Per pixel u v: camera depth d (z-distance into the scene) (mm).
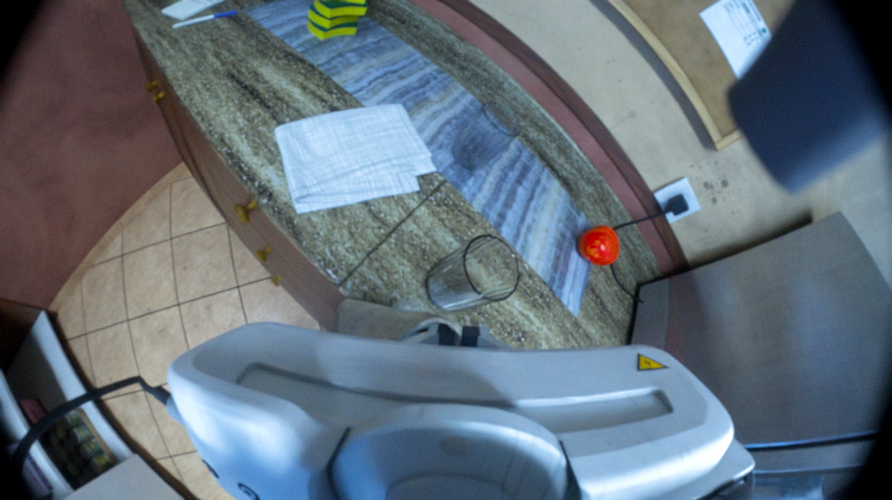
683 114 312
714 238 401
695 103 271
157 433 537
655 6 209
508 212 432
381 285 304
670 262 516
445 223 370
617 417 60
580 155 485
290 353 88
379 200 335
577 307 445
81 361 407
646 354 91
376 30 454
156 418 561
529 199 470
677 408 54
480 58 451
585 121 445
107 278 590
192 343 761
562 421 63
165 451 526
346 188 313
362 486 50
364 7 356
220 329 842
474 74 485
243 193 341
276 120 299
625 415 60
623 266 581
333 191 304
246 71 294
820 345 103
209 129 249
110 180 495
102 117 330
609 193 499
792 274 194
